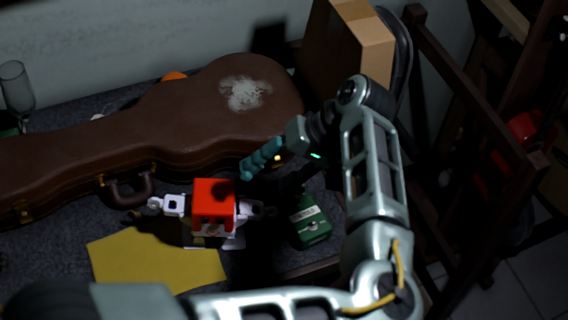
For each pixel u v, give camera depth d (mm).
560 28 1258
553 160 1995
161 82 1203
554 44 1306
